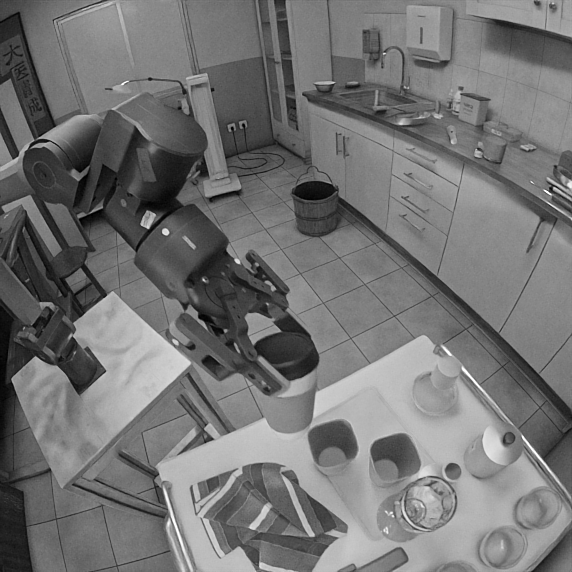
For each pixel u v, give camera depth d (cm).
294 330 32.3
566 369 110.8
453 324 172.5
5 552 80.6
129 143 19.9
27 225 119.9
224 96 317.4
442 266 170.8
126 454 98.2
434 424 49.8
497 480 41.2
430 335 169.4
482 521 37.3
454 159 132.1
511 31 111.0
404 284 197.6
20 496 114.1
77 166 21.7
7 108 163.1
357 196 224.3
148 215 24.2
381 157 180.8
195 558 38.2
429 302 185.5
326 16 230.8
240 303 27.6
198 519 42.6
